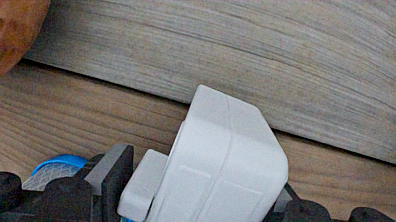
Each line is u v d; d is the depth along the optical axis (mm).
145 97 129
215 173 62
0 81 132
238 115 86
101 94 128
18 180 52
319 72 116
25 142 140
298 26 112
